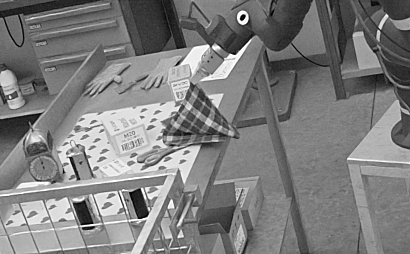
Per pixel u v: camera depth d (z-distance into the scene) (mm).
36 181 2428
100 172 2360
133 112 2554
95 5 4219
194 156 2368
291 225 3566
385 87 4466
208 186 2219
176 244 2041
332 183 3773
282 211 3197
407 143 2348
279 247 3000
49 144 2389
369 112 4268
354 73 4393
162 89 2852
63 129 2769
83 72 3029
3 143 5105
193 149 2406
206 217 3091
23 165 2563
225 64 2903
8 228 2281
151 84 2894
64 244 2134
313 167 3936
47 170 2417
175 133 2491
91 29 4273
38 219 2279
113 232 2125
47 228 2227
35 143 2386
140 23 4454
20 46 5213
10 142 5091
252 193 3191
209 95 2711
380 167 2340
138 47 4315
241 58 2915
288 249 3422
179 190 1861
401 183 3632
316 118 4357
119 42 4313
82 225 2133
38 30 4373
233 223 2963
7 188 2464
